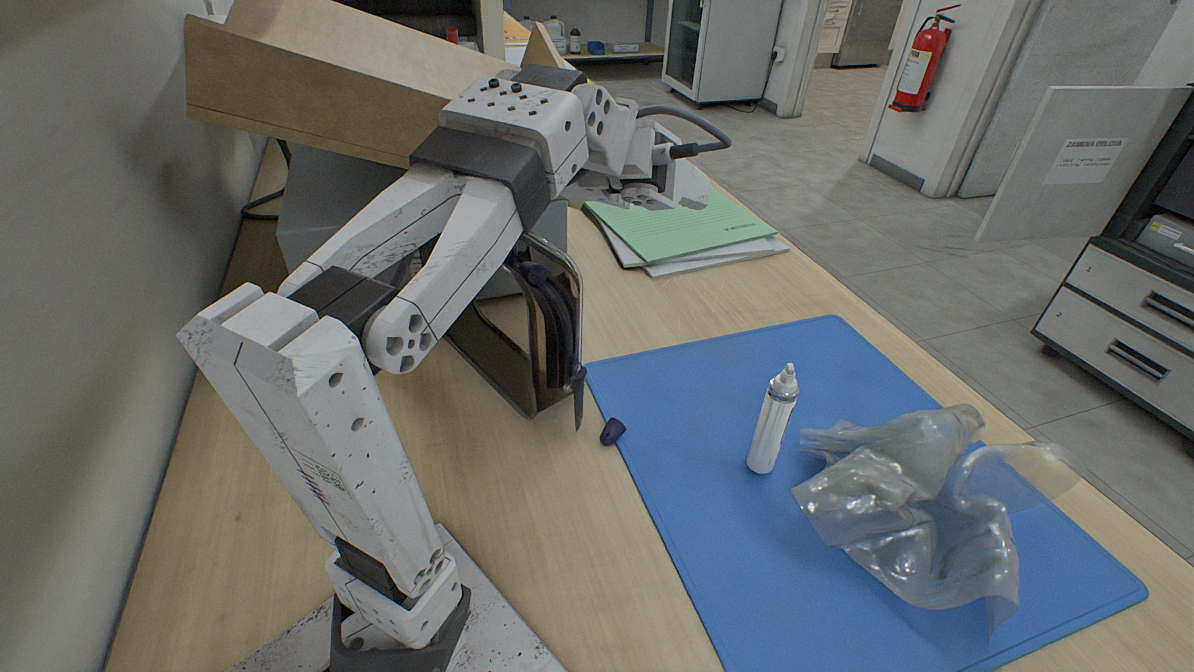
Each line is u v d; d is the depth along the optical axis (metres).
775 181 3.232
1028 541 0.425
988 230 1.671
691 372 0.563
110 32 0.501
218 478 0.445
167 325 0.507
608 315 0.638
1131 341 1.729
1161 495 1.561
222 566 0.388
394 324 0.176
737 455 0.481
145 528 0.413
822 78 5.219
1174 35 3.337
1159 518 1.501
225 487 0.439
